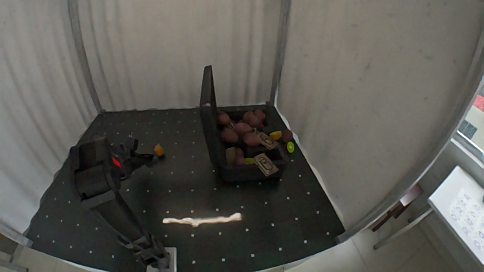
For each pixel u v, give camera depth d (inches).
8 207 9.36
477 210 13.36
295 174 28.32
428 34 9.38
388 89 14.45
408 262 25.17
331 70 24.84
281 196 24.55
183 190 24.76
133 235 10.98
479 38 4.92
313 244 17.37
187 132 37.12
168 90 42.70
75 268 22.88
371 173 16.48
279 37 38.76
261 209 22.64
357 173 18.76
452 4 6.45
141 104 42.53
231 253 16.83
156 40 35.88
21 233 9.82
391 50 13.65
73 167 8.83
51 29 21.82
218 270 14.76
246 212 22.19
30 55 17.29
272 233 19.30
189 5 33.67
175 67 39.77
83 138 31.33
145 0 31.01
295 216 21.41
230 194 24.82
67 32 27.01
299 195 24.56
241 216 21.61
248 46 40.37
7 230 7.49
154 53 37.07
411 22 10.74
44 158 19.60
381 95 15.41
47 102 21.98
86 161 10.27
